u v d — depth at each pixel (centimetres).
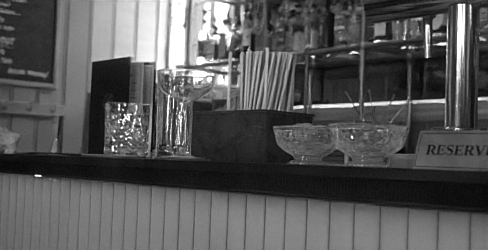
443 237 86.6
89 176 135.9
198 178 111.4
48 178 162.5
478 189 76.1
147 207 133.1
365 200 87.0
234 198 115.0
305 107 145.5
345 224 97.9
